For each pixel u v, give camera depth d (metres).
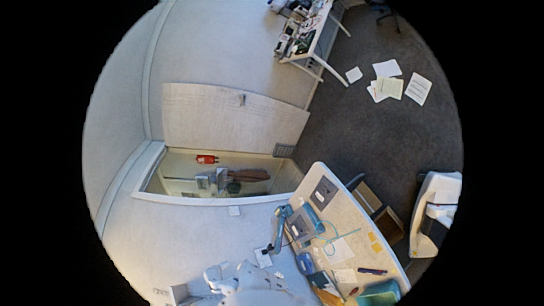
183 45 0.510
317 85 1.403
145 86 0.523
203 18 0.370
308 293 0.326
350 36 0.651
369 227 0.257
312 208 0.552
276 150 1.675
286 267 0.508
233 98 1.076
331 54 1.054
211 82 0.955
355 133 0.942
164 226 0.415
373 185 0.730
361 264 0.212
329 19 0.638
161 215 0.458
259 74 1.098
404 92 0.378
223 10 0.380
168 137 0.977
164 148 0.985
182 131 1.034
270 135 1.559
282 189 2.142
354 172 0.939
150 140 0.920
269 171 2.208
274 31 0.755
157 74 0.552
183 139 1.094
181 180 1.518
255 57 0.942
